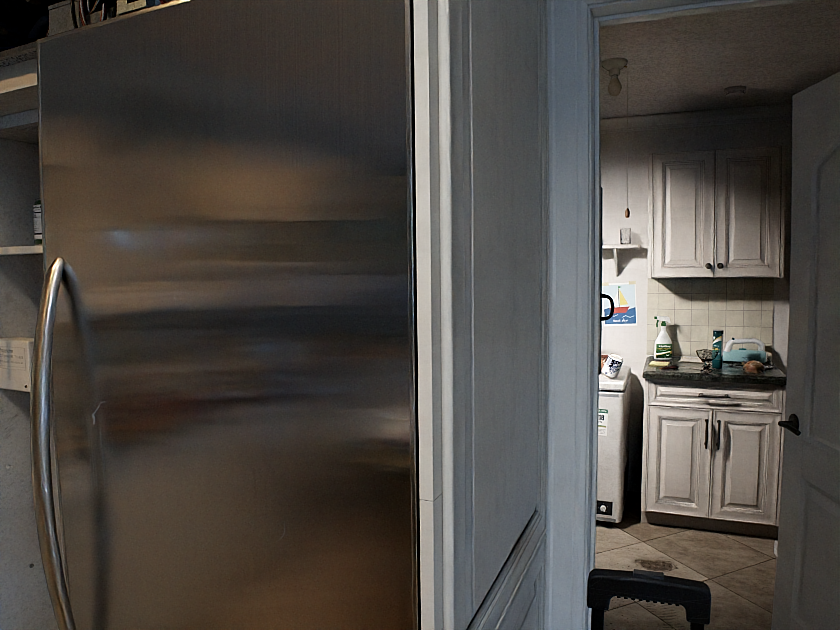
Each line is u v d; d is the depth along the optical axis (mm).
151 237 897
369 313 765
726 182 3321
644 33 2401
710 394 3223
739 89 3092
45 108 971
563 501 1394
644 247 3841
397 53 725
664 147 3751
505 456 1030
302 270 798
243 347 845
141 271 910
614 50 2600
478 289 868
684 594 906
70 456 1006
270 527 850
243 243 832
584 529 1392
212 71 833
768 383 3080
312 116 776
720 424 3215
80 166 947
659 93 3256
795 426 1955
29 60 1074
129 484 954
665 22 2286
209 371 872
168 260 887
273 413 833
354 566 801
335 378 791
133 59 889
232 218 837
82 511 1005
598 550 3147
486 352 911
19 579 1415
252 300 833
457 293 790
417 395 755
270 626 865
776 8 2130
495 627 997
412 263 736
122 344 937
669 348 3700
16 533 1410
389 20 726
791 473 1989
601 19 1353
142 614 968
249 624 880
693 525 3370
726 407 3198
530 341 1195
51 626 1491
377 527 783
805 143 1889
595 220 1392
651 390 3343
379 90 738
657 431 3341
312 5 765
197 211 860
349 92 754
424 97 715
